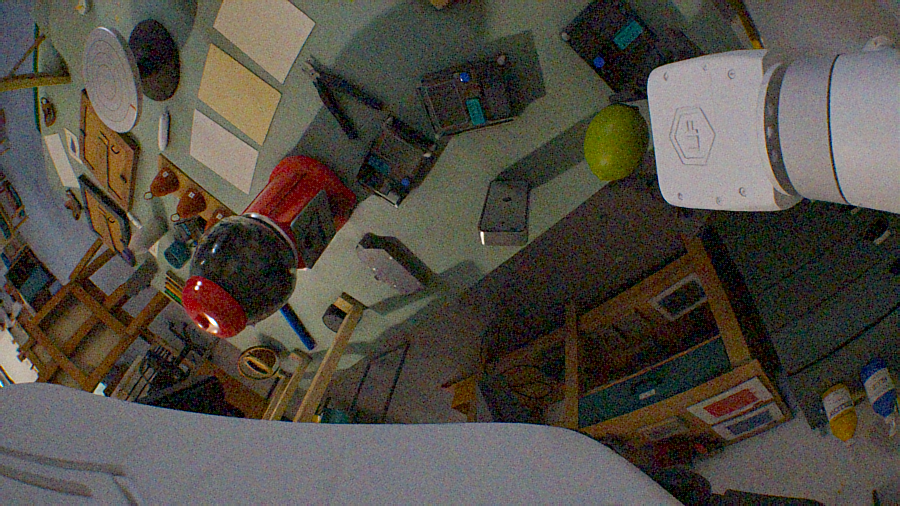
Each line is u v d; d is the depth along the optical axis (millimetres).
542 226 515
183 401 73
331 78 418
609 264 1623
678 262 1370
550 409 2143
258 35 398
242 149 520
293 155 514
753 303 1428
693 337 1485
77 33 399
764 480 911
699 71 177
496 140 446
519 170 467
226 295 344
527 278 1770
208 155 540
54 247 3208
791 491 788
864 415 699
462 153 466
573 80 381
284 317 858
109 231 835
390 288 662
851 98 88
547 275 1735
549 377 1773
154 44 401
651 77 219
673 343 1591
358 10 368
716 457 1145
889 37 258
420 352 2373
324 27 386
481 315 2009
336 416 618
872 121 80
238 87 451
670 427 1027
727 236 1174
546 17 343
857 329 591
